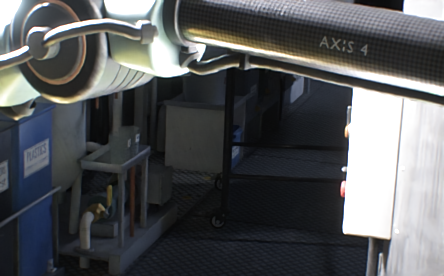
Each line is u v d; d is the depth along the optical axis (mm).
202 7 464
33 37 490
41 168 3098
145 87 4657
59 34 477
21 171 2969
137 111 4669
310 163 4720
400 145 1351
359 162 1374
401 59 416
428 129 1277
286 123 5485
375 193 1379
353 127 1365
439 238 1281
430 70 410
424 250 1306
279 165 4665
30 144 3007
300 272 3392
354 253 3588
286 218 3932
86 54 489
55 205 3235
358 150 1371
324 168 4646
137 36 466
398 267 1366
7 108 572
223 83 4471
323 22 434
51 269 3233
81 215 3702
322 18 435
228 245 3615
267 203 4106
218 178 4229
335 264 3476
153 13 469
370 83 445
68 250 3352
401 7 9846
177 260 3453
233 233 3740
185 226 3794
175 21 471
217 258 3487
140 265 3395
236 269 3395
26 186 3012
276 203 4111
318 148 4186
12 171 2950
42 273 3192
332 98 6177
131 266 3384
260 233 3752
